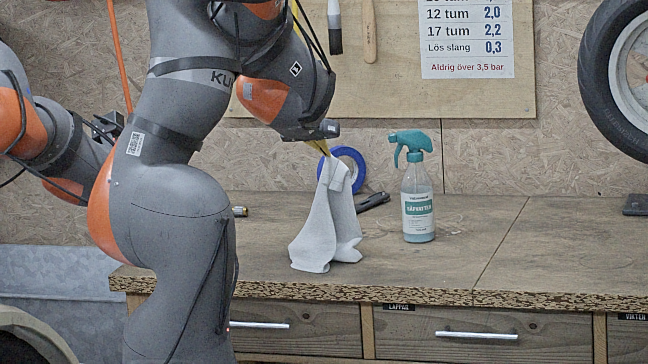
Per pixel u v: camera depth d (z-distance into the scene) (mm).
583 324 2827
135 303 3097
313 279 2952
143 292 3051
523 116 3365
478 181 3454
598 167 3363
